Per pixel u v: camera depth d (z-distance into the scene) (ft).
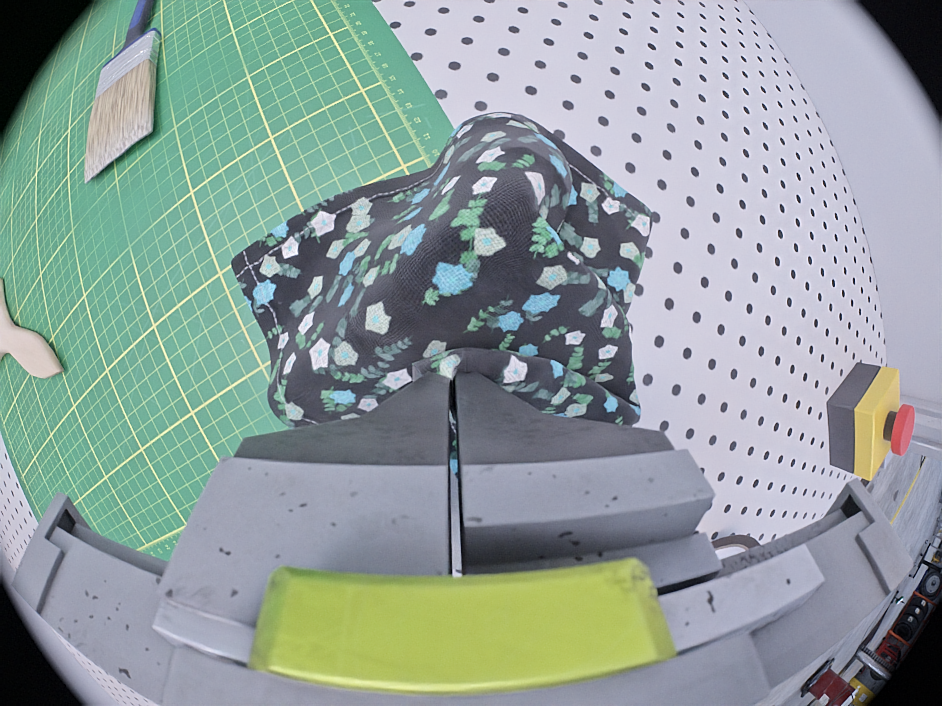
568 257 0.387
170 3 0.395
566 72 0.564
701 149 0.611
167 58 0.434
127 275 0.487
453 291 0.381
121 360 0.500
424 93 0.530
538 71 0.558
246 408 0.545
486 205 0.339
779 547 0.173
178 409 0.527
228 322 0.528
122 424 0.510
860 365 0.715
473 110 0.553
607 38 0.564
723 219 0.631
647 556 0.169
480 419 0.245
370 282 0.409
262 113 0.496
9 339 0.391
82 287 0.468
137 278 0.492
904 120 0.337
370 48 0.506
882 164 0.516
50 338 0.458
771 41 0.615
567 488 0.172
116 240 0.474
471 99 0.550
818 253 0.681
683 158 0.608
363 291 0.415
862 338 0.742
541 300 0.428
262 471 0.172
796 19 0.469
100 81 0.358
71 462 0.489
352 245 0.494
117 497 0.517
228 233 0.513
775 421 0.699
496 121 0.467
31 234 0.411
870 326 0.748
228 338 0.531
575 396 0.502
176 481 0.536
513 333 0.464
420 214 0.414
